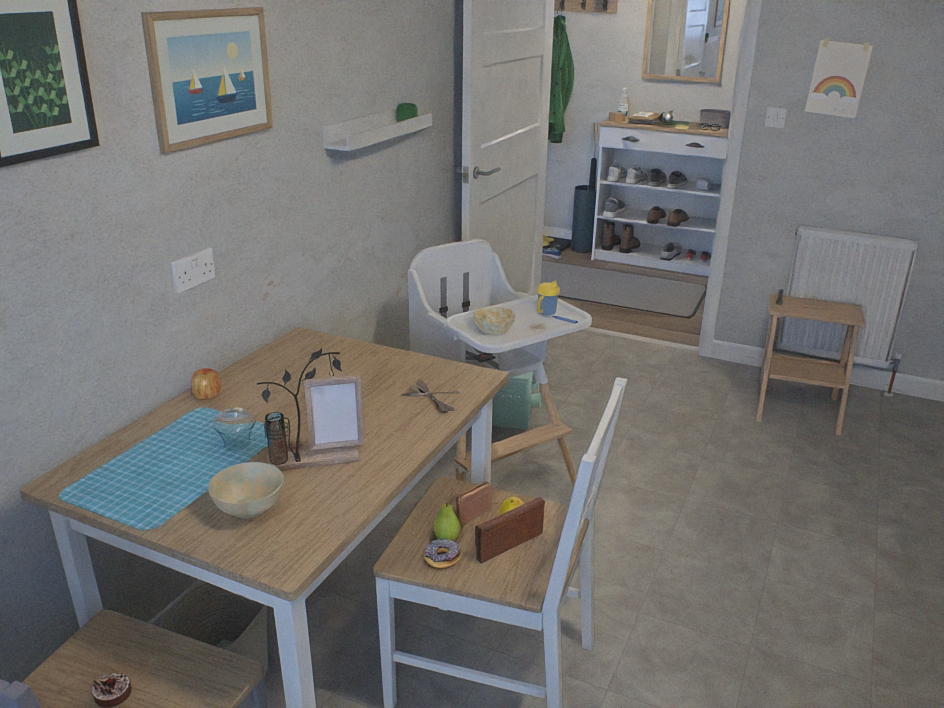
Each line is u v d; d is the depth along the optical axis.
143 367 2.060
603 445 1.927
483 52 3.216
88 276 1.850
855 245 3.575
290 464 1.793
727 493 3.039
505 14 3.353
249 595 1.577
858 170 3.528
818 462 3.242
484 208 3.542
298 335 2.470
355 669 2.238
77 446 1.914
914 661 2.281
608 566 2.652
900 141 3.415
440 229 3.445
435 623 2.406
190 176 2.080
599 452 1.774
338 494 1.718
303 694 1.619
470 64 3.137
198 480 1.752
